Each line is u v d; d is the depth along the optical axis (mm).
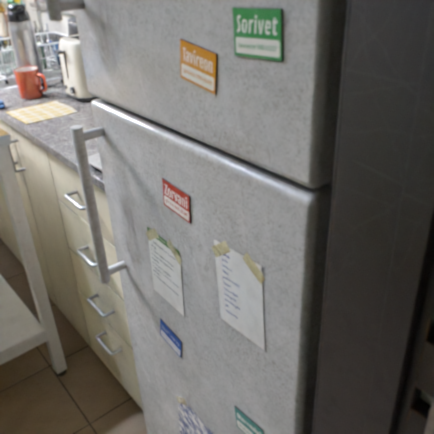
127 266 1057
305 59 482
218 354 856
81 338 1958
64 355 1880
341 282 523
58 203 1479
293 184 578
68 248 1559
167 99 704
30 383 1766
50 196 1517
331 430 632
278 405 753
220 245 724
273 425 788
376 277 481
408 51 377
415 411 503
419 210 403
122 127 847
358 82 421
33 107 1604
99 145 952
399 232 426
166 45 660
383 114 413
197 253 791
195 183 722
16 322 1706
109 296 1396
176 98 685
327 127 509
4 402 1697
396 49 384
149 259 951
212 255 755
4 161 1377
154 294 991
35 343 1662
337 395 596
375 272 480
